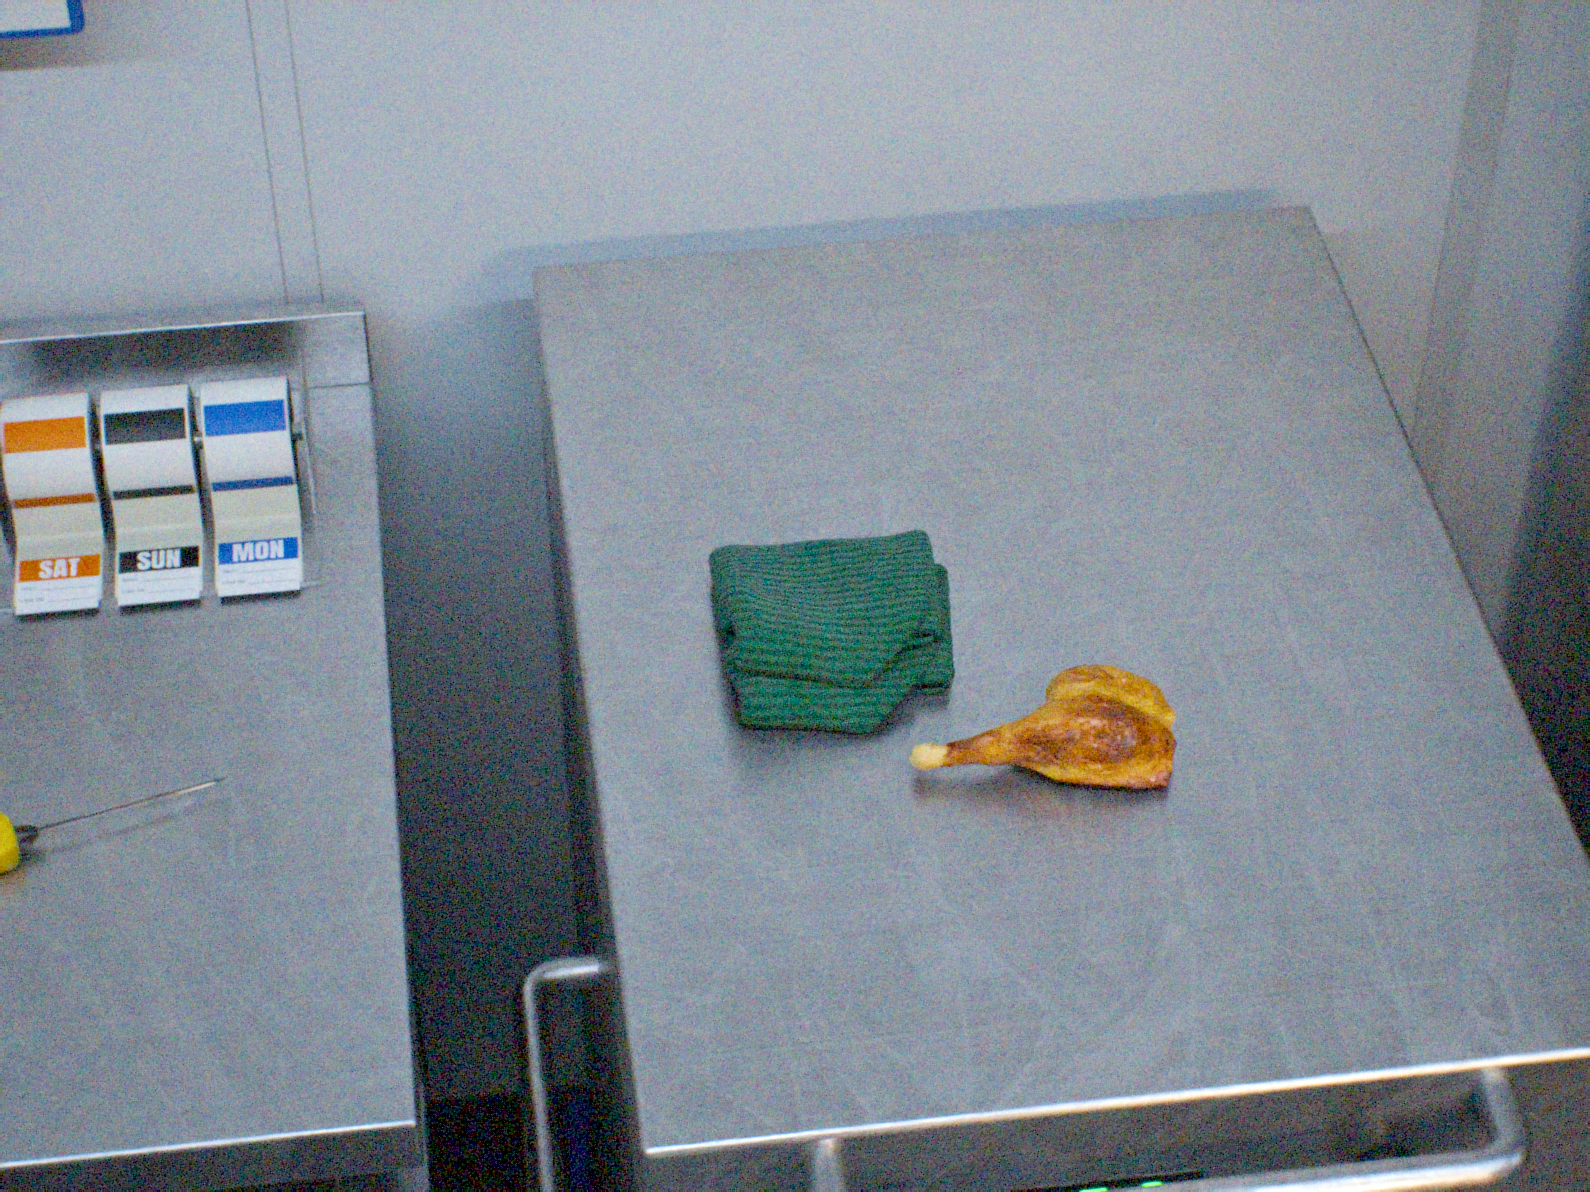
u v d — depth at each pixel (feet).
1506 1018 5.429
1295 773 5.851
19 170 6.842
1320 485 6.441
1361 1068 5.350
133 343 7.039
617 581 6.229
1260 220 7.099
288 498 6.821
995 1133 5.305
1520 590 8.282
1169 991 5.472
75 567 6.726
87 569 6.721
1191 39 7.020
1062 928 5.576
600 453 6.511
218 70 6.745
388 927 6.015
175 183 6.916
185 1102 5.711
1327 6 7.010
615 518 6.365
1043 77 7.034
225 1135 5.658
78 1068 5.767
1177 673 6.043
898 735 5.922
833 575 6.056
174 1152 5.643
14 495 6.709
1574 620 7.750
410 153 6.945
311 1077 5.753
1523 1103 5.444
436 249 7.121
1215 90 7.118
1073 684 5.827
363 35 6.736
